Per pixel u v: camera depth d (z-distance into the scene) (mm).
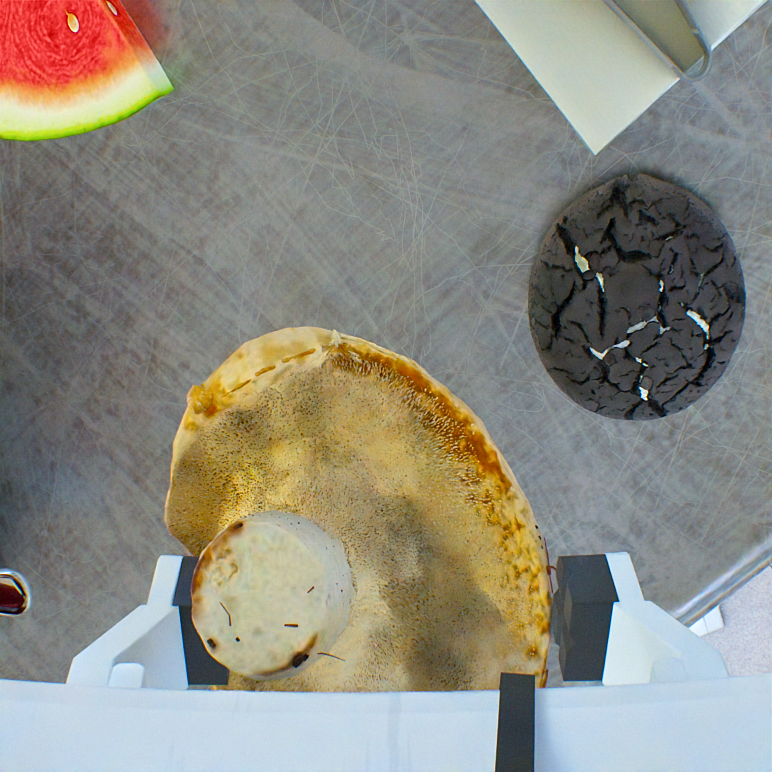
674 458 441
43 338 461
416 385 223
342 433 222
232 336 450
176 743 152
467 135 413
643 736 154
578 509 453
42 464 480
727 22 382
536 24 392
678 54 389
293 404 220
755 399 429
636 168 408
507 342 436
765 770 147
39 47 402
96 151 433
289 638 173
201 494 223
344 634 203
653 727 156
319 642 174
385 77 410
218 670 202
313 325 444
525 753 146
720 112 397
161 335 454
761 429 432
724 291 404
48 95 408
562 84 398
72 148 434
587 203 405
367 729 156
